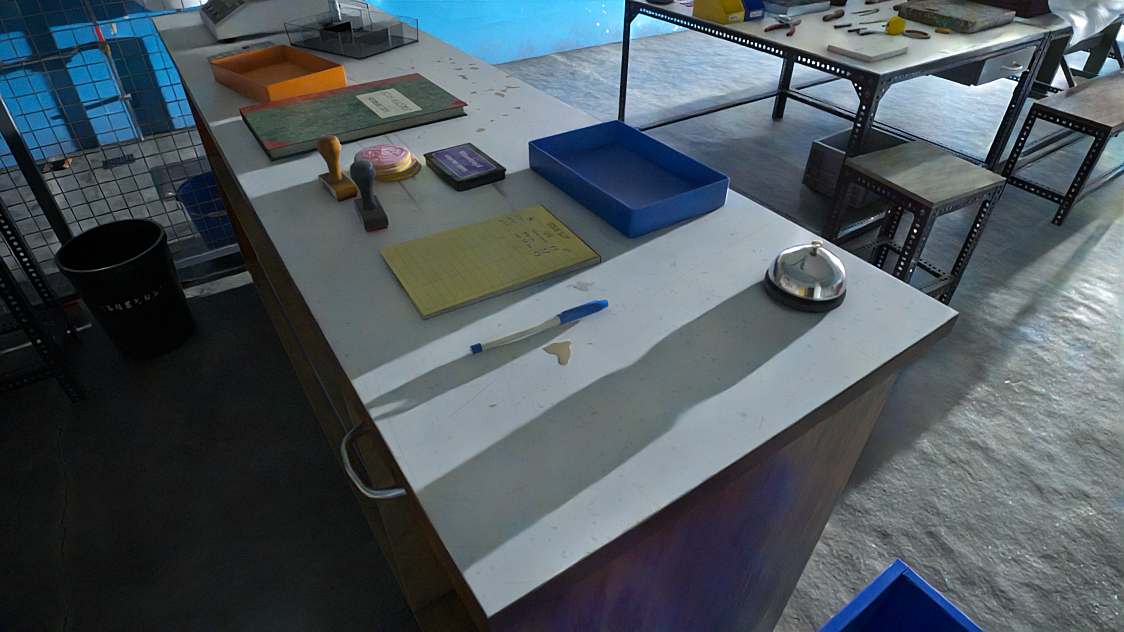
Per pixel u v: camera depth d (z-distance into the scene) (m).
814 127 3.464
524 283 0.657
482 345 0.575
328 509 1.494
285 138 0.926
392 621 1.281
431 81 1.199
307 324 1.272
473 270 0.668
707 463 0.479
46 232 2.526
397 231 0.750
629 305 0.637
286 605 1.303
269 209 0.793
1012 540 1.427
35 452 1.611
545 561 0.413
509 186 0.845
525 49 4.407
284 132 0.945
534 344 0.588
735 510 0.602
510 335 0.585
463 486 0.460
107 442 1.645
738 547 0.674
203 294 2.183
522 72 4.199
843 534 1.447
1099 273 2.331
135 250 1.943
